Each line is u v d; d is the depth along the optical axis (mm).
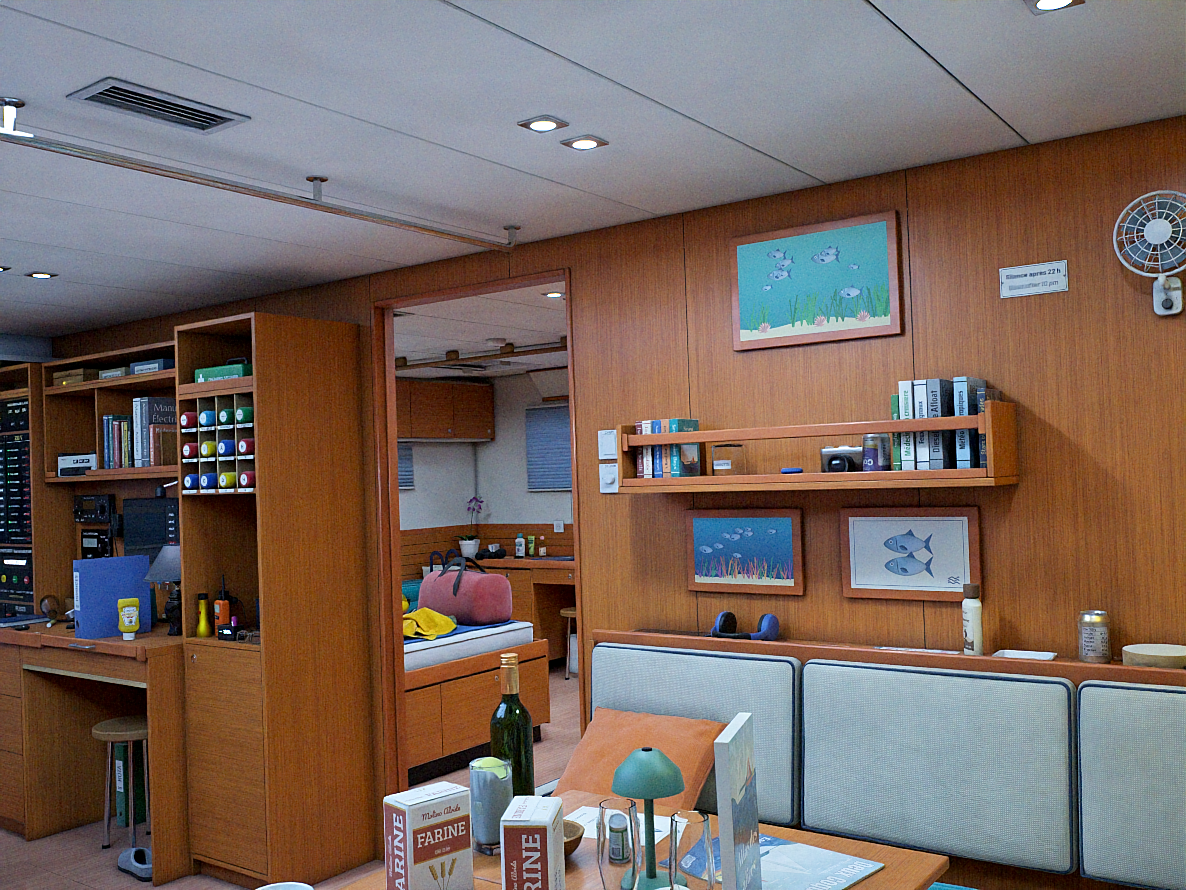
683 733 2623
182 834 3703
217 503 3847
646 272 3138
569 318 3294
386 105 2101
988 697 2310
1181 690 2106
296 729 3560
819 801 2509
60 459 4649
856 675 2485
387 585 3799
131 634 3859
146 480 4449
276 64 1873
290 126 2204
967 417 2405
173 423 4334
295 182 2618
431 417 7430
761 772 2597
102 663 3797
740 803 1472
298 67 1891
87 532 4709
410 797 1547
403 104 2099
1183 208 2270
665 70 1968
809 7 1716
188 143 2288
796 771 2567
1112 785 2148
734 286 2951
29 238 3091
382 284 3784
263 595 3476
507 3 1664
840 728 2494
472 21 1726
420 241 3322
